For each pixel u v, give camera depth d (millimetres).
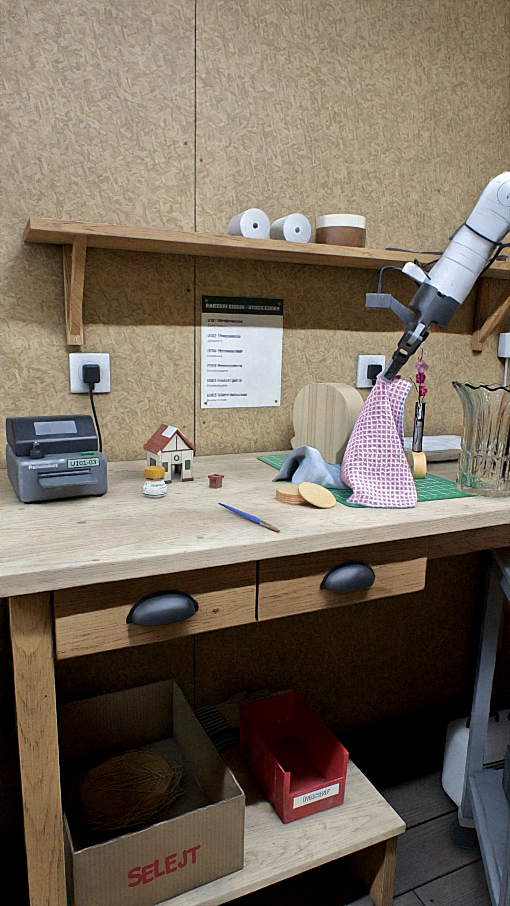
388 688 1848
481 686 1322
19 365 1230
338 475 1204
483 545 1093
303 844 1145
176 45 1228
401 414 1045
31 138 1156
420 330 984
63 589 772
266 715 1400
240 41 1278
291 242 1225
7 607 1249
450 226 1595
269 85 1323
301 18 1322
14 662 776
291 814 1189
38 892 857
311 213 1425
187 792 1262
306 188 1407
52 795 836
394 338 1594
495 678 1936
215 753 1171
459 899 1290
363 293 1528
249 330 1418
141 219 1269
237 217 1254
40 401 1261
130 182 1246
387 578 994
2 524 902
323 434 1373
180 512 982
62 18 1137
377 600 1757
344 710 1792
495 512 1038
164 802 1212
